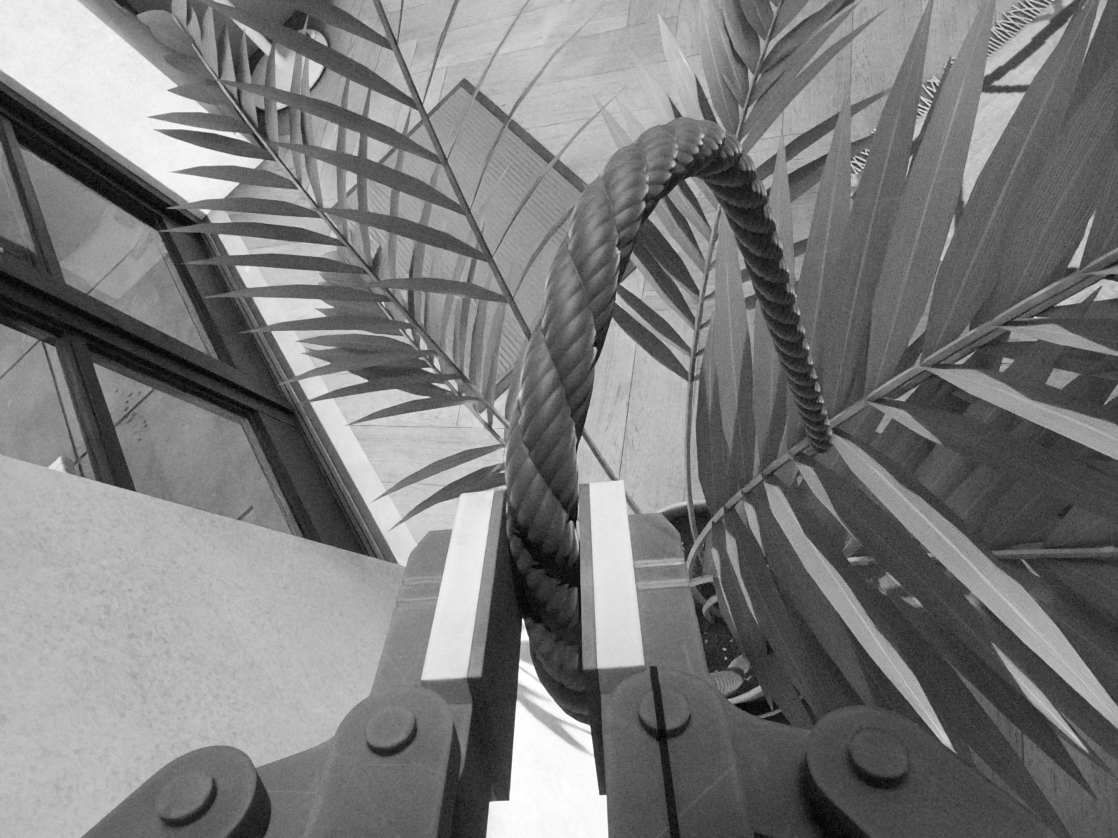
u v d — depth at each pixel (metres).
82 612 0.512
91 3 1.975
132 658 0.518
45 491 0.565
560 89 1.987
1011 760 0.346
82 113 2.037
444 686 0.081
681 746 0.069
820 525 0.409
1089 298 0.357
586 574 0.092
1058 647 0.259
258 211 0.716
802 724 0.493
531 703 1.022
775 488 0.452
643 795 0.065
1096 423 0.254
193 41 0.740
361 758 0.072
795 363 0.247
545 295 0.105
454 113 2.110
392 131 0.573
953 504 0.390
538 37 2.090
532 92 2.025
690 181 1.721
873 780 0.064
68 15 1.873
